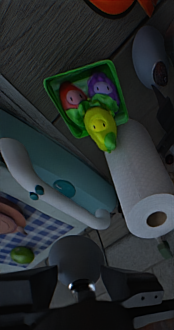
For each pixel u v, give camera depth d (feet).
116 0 0.677
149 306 0.444
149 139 1.106
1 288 0.277
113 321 0.270
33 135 0.923
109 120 0.853
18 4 0.649
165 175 0.971
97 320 0.256
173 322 1.745
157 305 0.457
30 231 1.515
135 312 0.424
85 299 0.290
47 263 2.188
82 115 0.873
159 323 1.825
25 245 1.645
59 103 0.843
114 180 1.055
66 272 0.525
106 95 0.833
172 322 1.744
